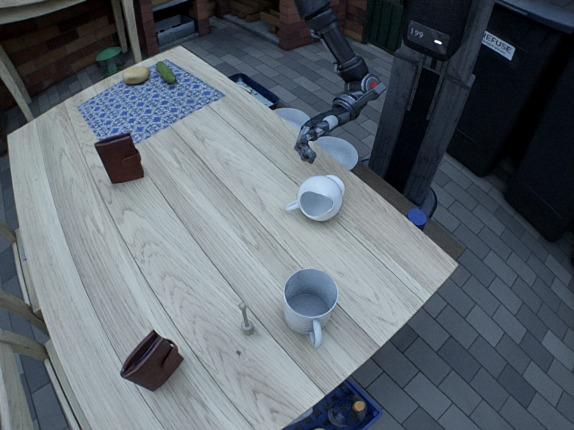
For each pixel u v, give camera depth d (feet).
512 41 3.845
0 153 5.999
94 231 2.214
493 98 4.754
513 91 4.336
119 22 7.860
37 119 3.059
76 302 1.880
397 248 2.224
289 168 2.618
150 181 2.505
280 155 2.699
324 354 1.800
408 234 2.293
